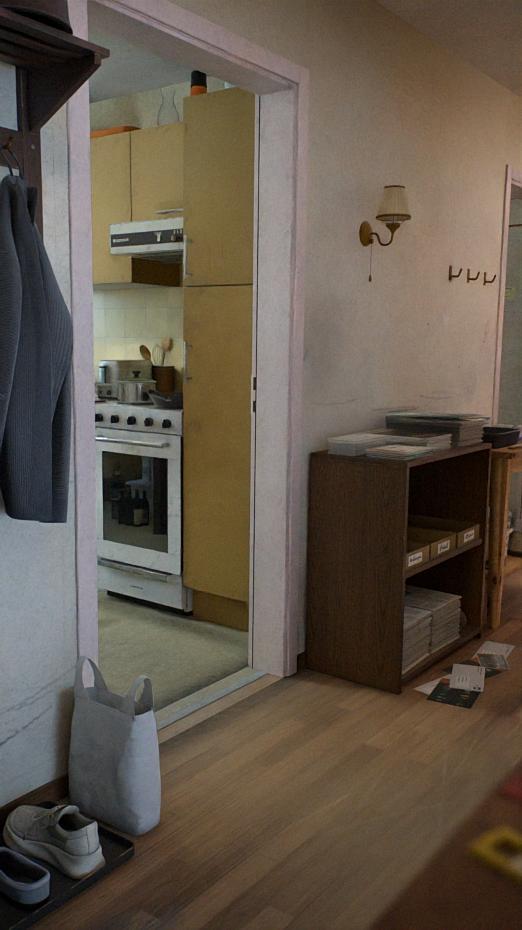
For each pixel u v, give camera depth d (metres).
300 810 2.175
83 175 2.070
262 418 2.956
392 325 3.430
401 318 3.486
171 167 3.732
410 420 3.191
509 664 3.189
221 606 3.571
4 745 2.061
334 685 2.967
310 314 2.945
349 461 2.908
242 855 1.984
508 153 4.211
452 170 3.729
